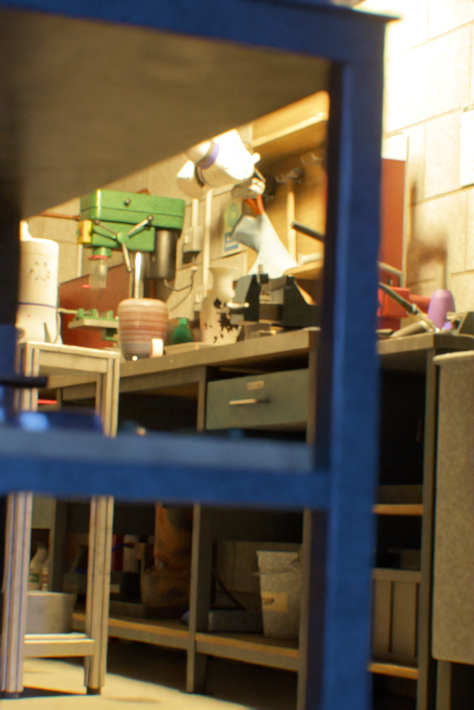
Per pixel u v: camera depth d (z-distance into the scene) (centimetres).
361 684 145.5
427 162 500.5
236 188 541.4
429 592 371.0
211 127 175.3
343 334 147.1
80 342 719.6
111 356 465.6
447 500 365.0
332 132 150.4
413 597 392.9
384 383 434.7
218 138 180.1
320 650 145.5
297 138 544.7
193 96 163.0
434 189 496.0
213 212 630.3
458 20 491.2
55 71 155.9
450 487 364.3
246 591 583.5
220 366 483.1
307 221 559.7
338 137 149.3
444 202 491.1
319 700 145.0
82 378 556.1
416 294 500.4
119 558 663.3
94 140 183.3
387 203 481.5
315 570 147.3
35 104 168.5
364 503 146.8
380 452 433.0
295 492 144.8
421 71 507.2
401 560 497.1
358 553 146.2
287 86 158.0
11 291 234.4
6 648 440.7
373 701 472.2
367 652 146.0
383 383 434.6
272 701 461.1
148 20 141.8
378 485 406.8
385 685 499.9
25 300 464.3
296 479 144.9
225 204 619.8
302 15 147.5
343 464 146.2
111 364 465.5
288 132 537.7
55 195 214.9
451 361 365.7
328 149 150.8
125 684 493.6
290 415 434.4
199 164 510.2
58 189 211.0
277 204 579.8
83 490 137.4
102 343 697.9
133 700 449.2
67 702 437.6
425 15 507.4
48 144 186.1
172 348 502.6
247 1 145.5
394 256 481.2
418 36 510.1
